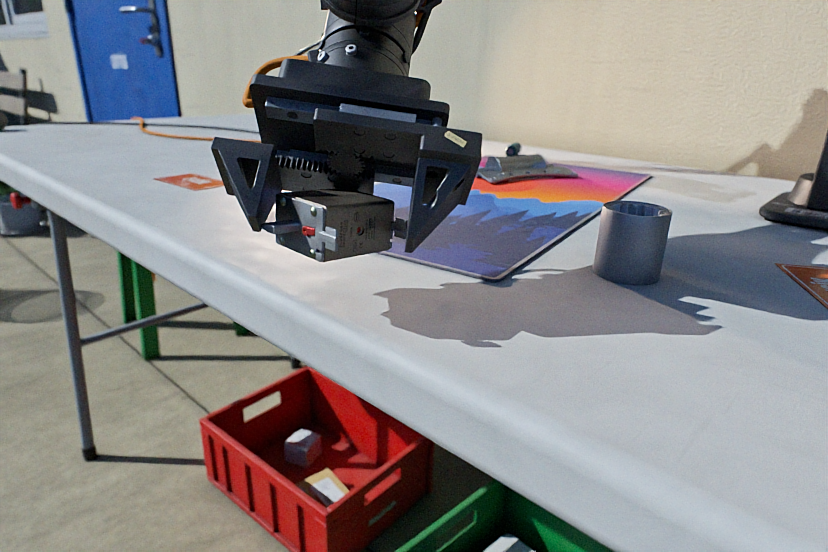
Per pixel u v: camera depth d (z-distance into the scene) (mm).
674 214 563
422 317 322
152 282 1645
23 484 1193
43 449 1300
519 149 894
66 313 1129
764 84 773
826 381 265
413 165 330
